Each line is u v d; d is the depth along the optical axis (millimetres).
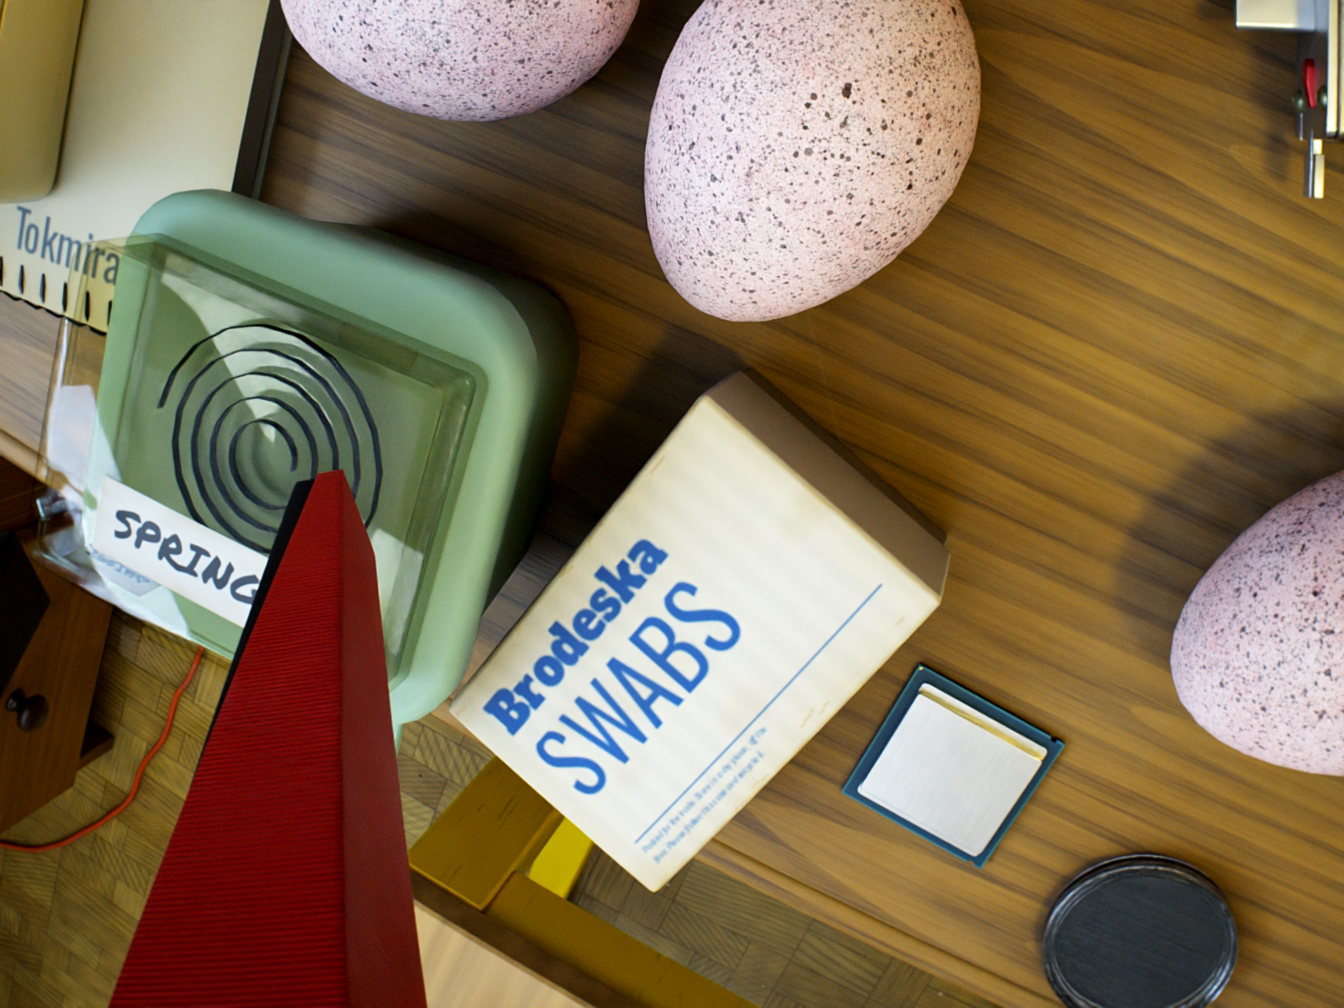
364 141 302
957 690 279
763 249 227
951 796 280
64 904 1302
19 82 288
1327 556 210
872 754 287
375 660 82
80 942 1305
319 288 235
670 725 256
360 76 250
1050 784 278
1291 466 253
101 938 1293
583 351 294
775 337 281
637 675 256
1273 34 242
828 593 242
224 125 297
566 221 291
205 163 300
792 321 280
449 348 229
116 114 306
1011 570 274
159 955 52
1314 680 207
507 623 310
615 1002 443
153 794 1231
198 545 222
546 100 254
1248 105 246
